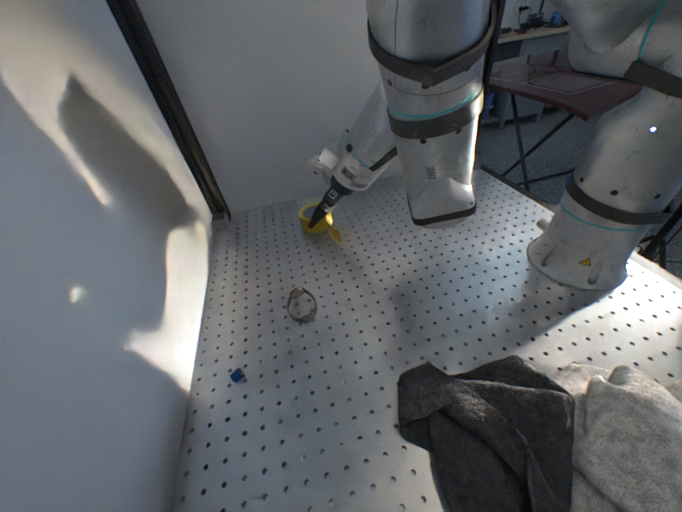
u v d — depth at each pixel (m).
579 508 0.271
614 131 0.364
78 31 0.378
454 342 0.436
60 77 0.322
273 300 0.548
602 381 0.320
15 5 0.283
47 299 0.239
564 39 2.736
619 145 0.363
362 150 0.472
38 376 0.216
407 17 0.212
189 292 0.512
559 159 2.505
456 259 0.573
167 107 0.599
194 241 0.598
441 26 0.214
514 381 0.359
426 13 0.206
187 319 0.478
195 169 0.686
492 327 0.447
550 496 0.263
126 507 0.262
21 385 0.202
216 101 0.642
